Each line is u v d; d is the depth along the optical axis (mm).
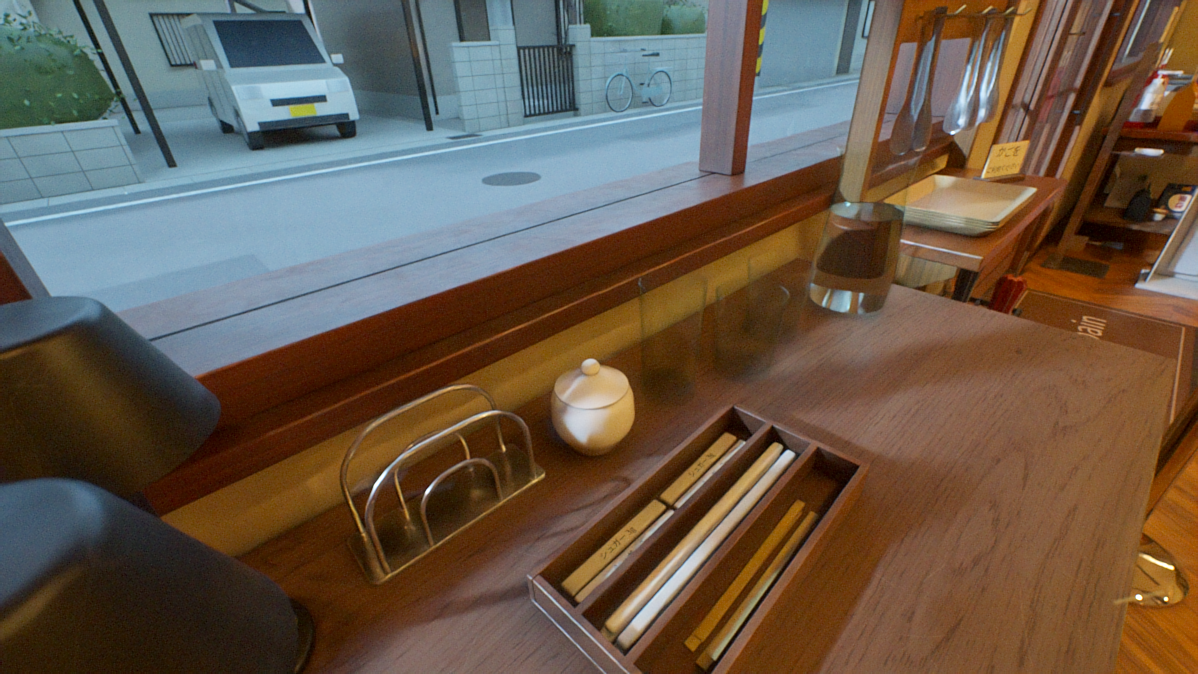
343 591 347
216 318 388
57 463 183
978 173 1063
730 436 455
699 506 376
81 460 187
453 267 461
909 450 446
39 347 179
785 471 414
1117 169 3223
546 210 608
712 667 293
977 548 360
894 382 532
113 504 116
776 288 737
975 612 321
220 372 327
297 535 389
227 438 330
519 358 509
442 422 472
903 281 766
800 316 662
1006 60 1287
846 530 376
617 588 321
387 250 506
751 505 377
